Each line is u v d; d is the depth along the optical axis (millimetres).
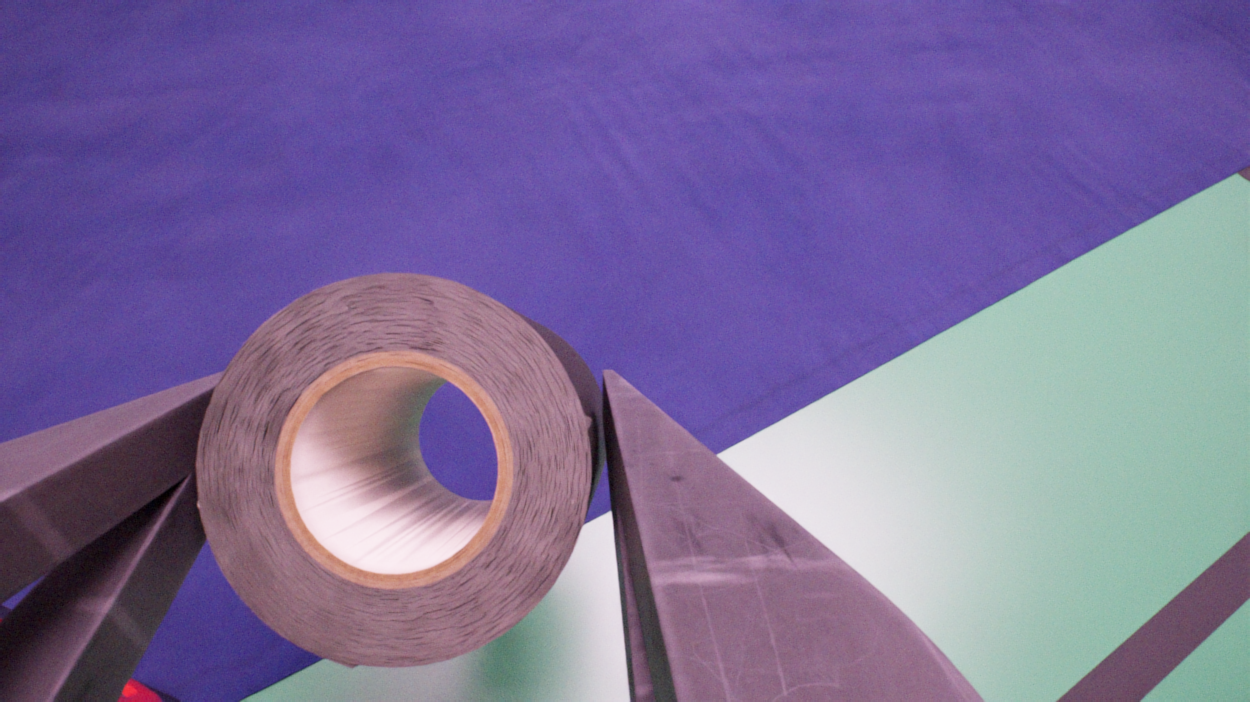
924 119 337
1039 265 286
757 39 366
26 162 276
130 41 325
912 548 214
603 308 256
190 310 242
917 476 228
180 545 83
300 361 82
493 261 265
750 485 65
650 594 52
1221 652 203
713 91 337
